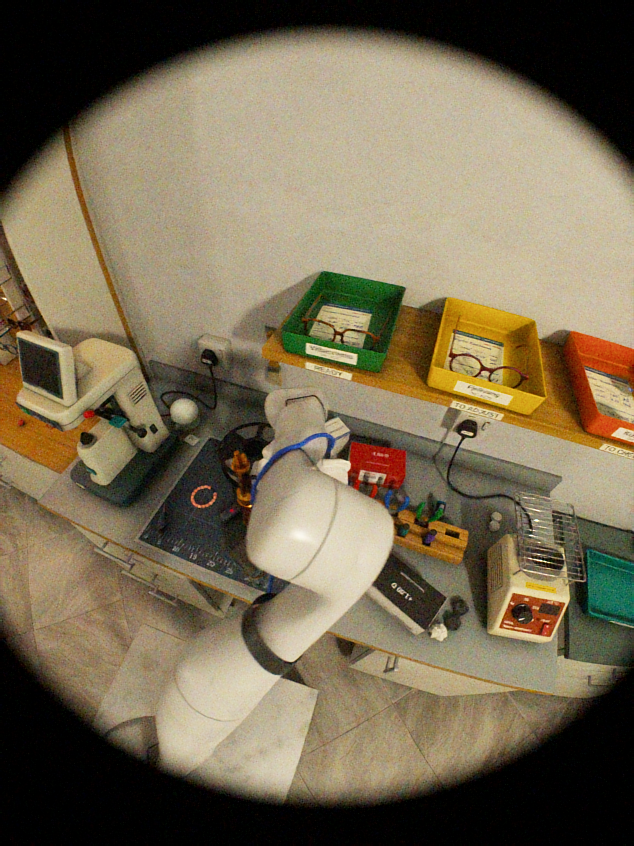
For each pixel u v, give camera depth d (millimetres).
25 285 853
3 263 922
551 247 581
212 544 848
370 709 1278
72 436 1130
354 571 252
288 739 581
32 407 651
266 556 239
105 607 1456
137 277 945
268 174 647
